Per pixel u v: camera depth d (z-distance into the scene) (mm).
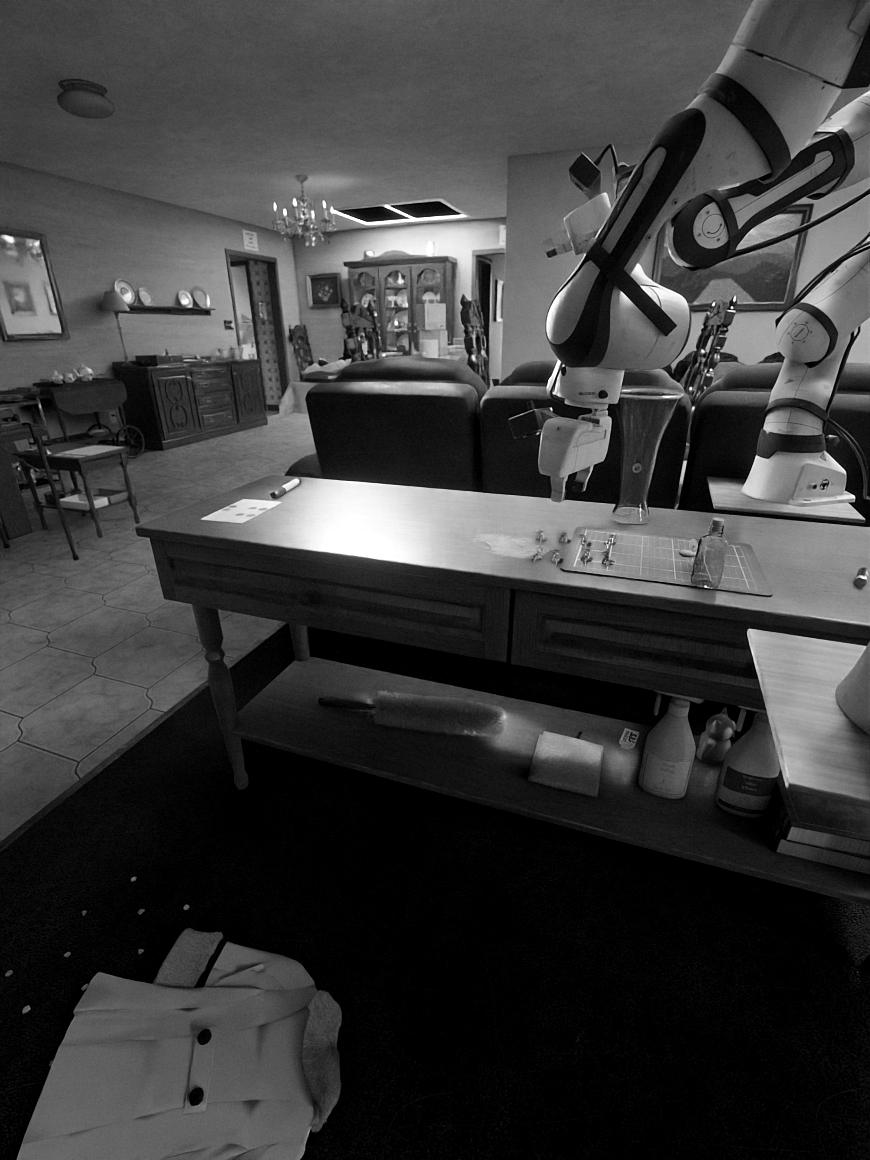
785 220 4014
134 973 1003
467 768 1209
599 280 588
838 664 591
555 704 1735
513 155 4447
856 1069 853
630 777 1178
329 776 1461
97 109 3081
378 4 2353
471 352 2425
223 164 4567
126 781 1447
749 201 797
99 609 2368
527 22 2505
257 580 1042
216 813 1348
